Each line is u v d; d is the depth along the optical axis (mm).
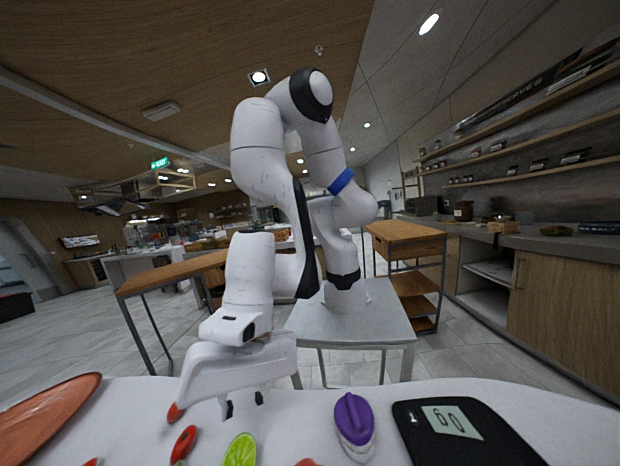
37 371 1509
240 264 248
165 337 1650
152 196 3240
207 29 747
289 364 271
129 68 879
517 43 1215
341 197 444
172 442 244
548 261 799
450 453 191
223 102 1362
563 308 796
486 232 1087
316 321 505
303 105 275
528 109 1032
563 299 789
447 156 1964
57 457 278
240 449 203
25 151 1599
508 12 1061
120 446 260
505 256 1355
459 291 1488
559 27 1092
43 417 331
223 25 740
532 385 851
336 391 293
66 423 315
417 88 1560
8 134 1394
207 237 4989
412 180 3070
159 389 323
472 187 1647
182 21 717
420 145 2537
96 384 345
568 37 1063
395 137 3247
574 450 214
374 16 872
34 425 325
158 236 5778
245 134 258
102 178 2320
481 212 1572
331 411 255
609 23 988
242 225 6495
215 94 1223
